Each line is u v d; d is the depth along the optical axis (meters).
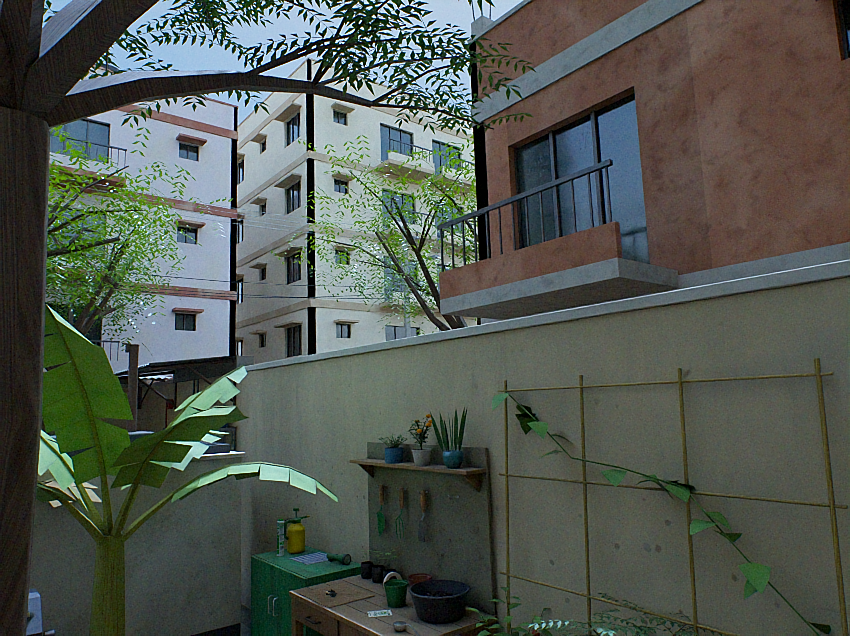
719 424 2.183
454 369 3.326
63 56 1.653
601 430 2.568
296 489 4.677
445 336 3.372
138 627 3.968
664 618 2.300
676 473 2.298
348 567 3.802
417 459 3.287
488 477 3.043
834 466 1.897
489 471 3.070
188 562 4.210
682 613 2.247
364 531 3.914
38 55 1.659
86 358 2.886
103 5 1.678
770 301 2.074
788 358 2.019
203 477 3.328
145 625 3.994
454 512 3.202
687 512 2.187
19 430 1.559
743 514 2.100
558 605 2.686
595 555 2.554
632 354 2.475
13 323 1.557
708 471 2.204
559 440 2.738
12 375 1.549
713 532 2.176
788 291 2.031
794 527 1.974
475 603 3.040
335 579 3.705
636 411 2.445
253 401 5.416
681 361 2.310
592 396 2.614
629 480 2.451
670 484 2.221
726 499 2.148
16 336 1.559
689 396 2.277
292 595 3.414
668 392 2.343
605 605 2.502
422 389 3.535
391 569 3.535
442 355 3.413
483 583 3.005
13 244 1.566
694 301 2.285
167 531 4.153
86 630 3.787
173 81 2.082
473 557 3.071
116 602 3.164
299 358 4.729
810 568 1.931
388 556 3.635
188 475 4.286
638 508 2.412
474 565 3.062
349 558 3.887
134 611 3.965
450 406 3.333
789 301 2.027
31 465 1.582
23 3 1.573
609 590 2.491
